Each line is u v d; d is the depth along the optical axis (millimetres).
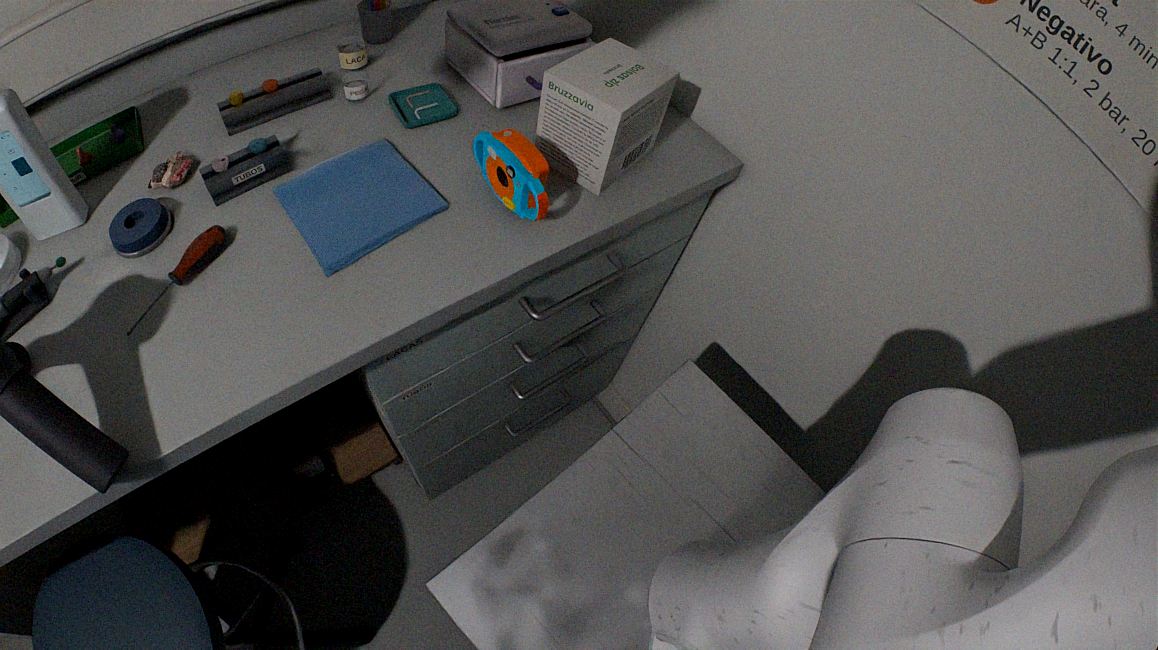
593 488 567
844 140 518
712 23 583
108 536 516
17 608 436
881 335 590
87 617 438
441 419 734
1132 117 244
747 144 637
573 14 624
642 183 597
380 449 1159
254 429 1130
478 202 543
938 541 201
